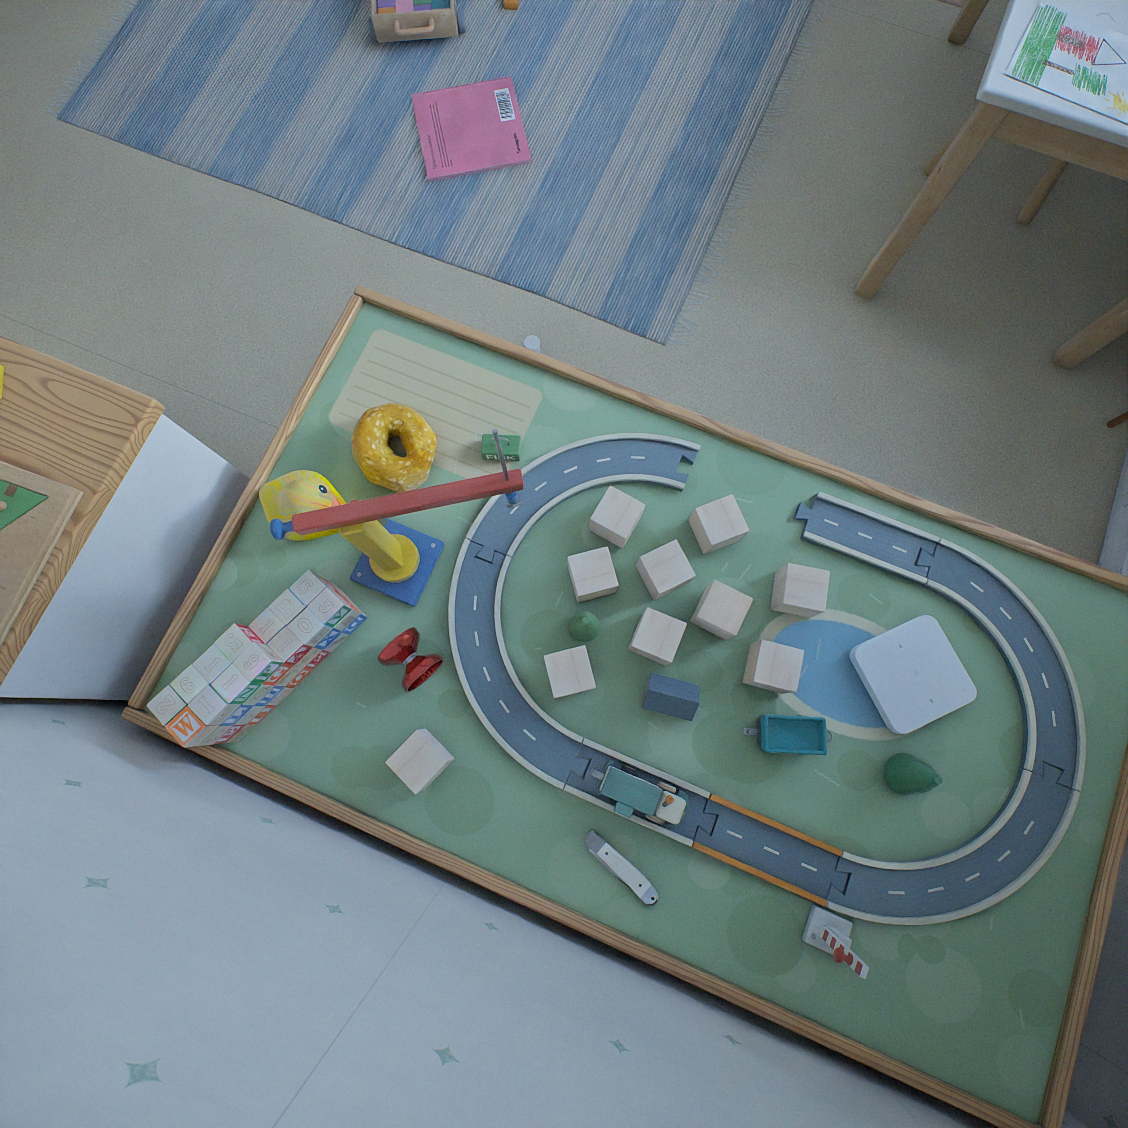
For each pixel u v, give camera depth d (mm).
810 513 846
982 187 1493
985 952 741
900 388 1388
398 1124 351
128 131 1546
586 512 858
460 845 771
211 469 867
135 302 1453
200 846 580
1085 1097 916
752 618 825
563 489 857
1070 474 1343
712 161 1511
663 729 797
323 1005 427
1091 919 740
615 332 1424
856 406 1381
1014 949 741
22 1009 319
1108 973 956
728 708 802
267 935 482
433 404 893
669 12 1604
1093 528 1318
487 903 753
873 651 794
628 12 1605
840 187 1497
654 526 852
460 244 1470
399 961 529
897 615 824
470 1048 450
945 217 1477
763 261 1458
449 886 755
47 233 1493
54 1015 324
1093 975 724
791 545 845
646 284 1443
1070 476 1342
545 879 762
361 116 1548
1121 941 956
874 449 1360
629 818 763
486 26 1601
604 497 809
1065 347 1366
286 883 581
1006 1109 708
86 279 1467
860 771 784
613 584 786
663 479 852
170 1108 300
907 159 1511
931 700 781
